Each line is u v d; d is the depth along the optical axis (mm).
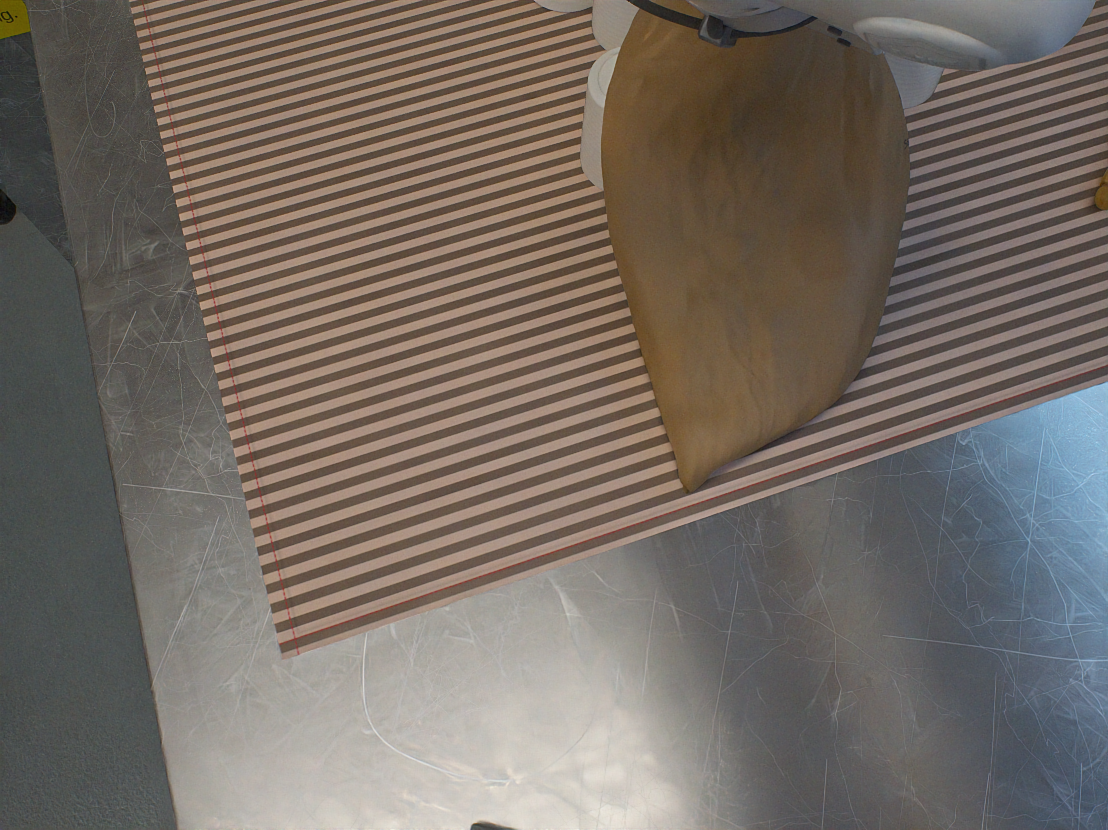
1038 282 609
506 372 590
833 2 258
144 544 555
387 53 680
